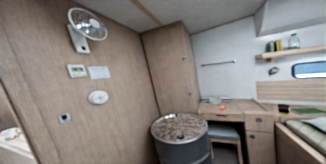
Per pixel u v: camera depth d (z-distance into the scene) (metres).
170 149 0.721
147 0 0.651
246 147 1.006
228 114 0.953
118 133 0.723
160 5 0.717
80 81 0.556
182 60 1.050
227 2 0.781
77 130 0.513
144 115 1.020
